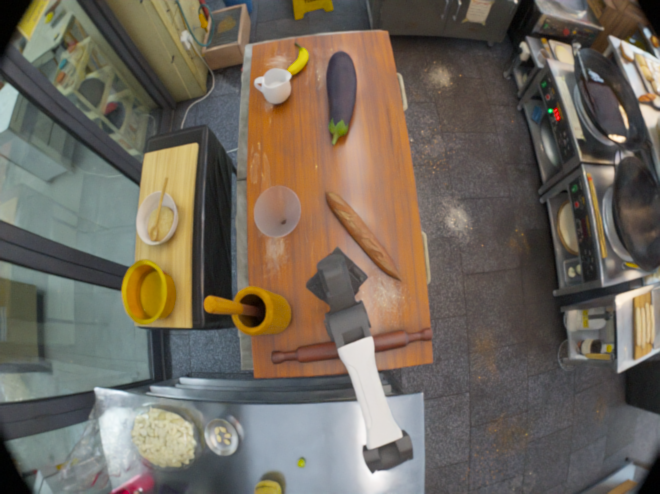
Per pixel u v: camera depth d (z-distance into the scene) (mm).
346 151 1108
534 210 1890
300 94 1155
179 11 1566
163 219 975
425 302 1013
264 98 1159
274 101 1121
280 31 2195
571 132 1427
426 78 2074
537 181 1922
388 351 993
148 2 1243
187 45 1703
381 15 1831
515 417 1676
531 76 1769
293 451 956
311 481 935
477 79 2066
